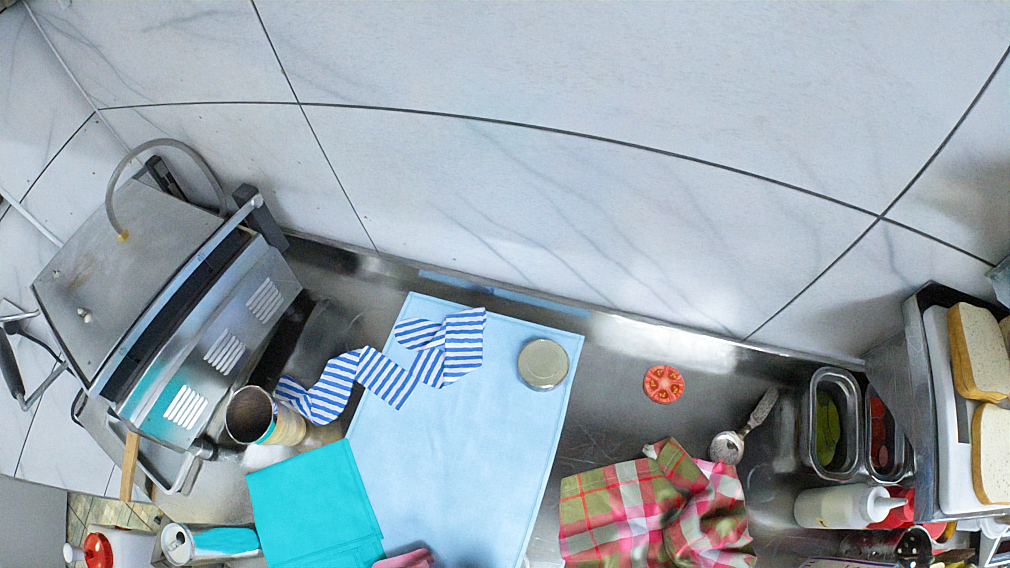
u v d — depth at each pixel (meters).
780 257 0.355
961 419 0.222
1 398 0.359
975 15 0.102
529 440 0.514
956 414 0.231
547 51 0.257
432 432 0.524
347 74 0.322
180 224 0.444
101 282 0.376
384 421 0.533
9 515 0.627
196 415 0.446
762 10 0.180
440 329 0.600
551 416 0.531
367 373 0.571
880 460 0.404
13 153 0.331
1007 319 0.232
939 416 0.231
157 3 0.268
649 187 0.341
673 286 0.462
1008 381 0.198
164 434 0.391
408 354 0.589
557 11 0.228
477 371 0.571
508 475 0.490
